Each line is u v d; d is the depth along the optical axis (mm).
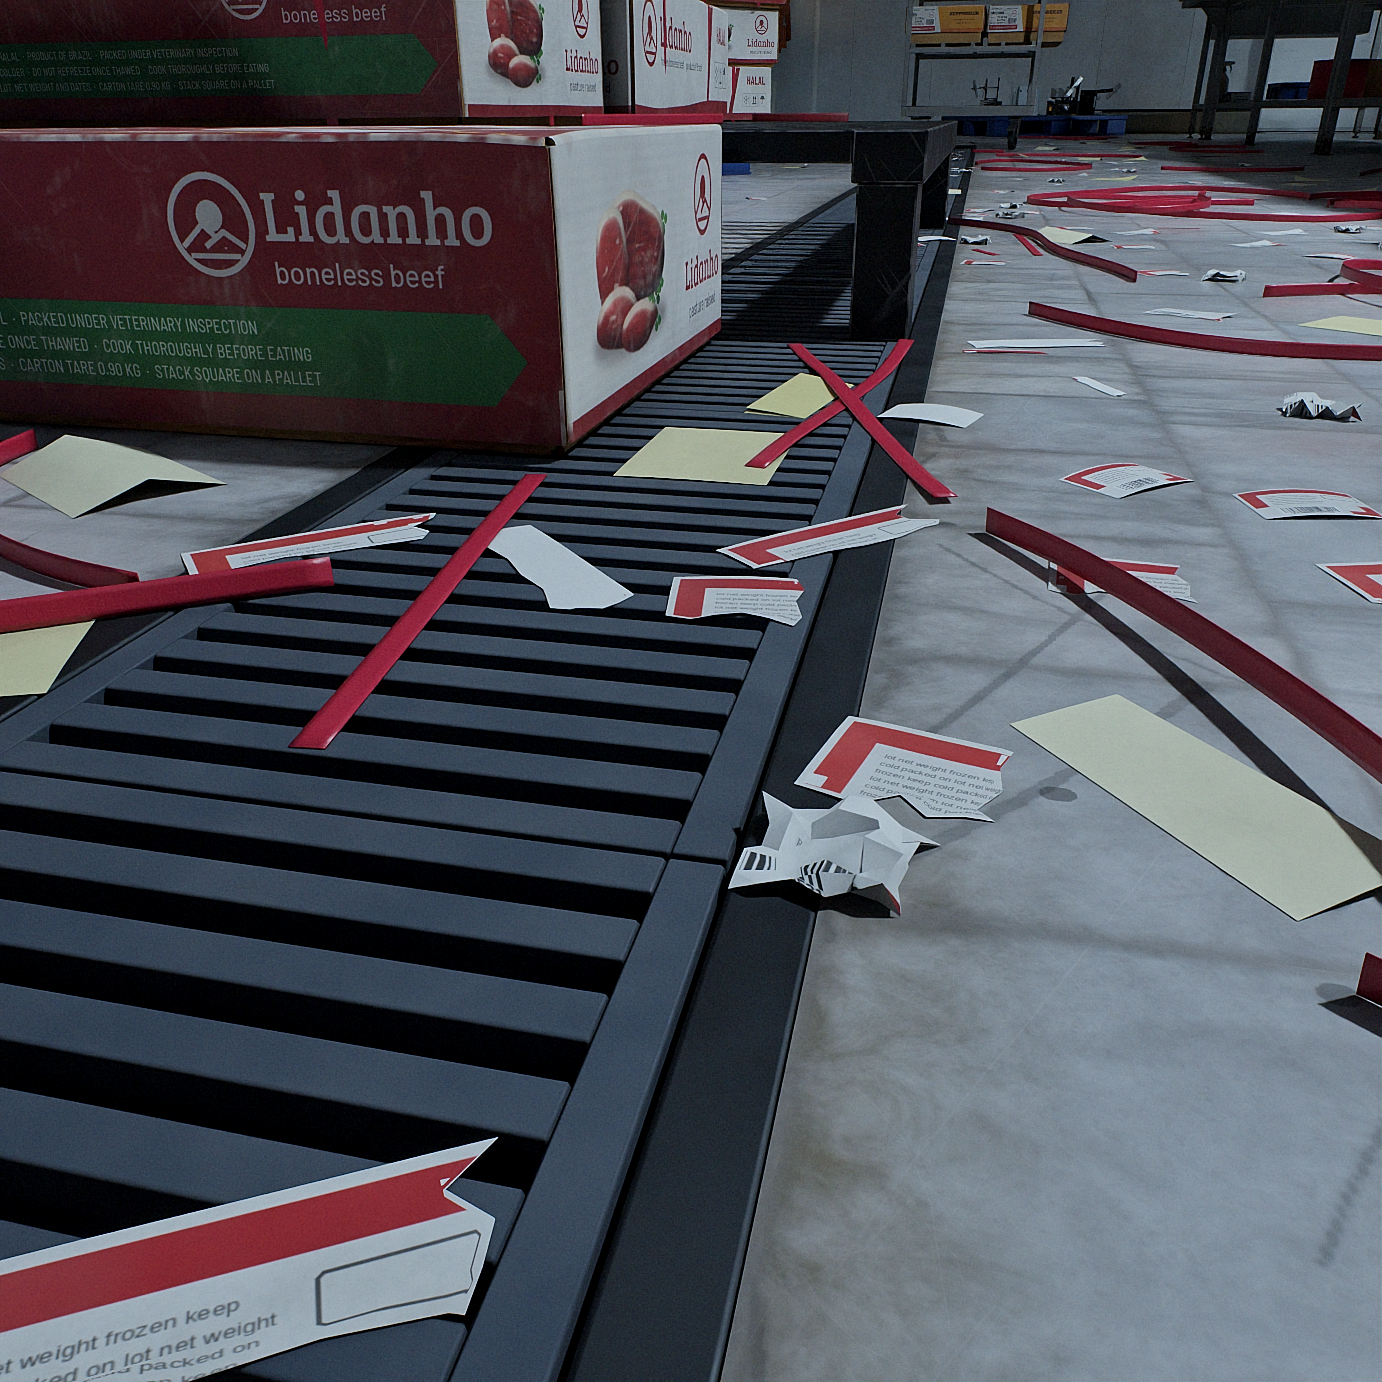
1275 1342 182
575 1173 212
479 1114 225
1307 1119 223
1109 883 291
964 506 571
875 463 642
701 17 1661
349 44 1015
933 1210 205
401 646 423
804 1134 220
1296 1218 203
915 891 289
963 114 5970
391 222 610
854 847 293
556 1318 187
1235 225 1959
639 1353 182
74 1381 177
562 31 1212
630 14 1335
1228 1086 230
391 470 635
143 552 518
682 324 855
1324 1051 239
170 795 332
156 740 365
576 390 644
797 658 415
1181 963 264
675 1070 235
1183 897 286
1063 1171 212
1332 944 269
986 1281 192
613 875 296
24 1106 228
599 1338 184
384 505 582
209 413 688
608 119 1145
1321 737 358
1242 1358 180
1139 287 1277
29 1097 230
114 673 405
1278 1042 241
